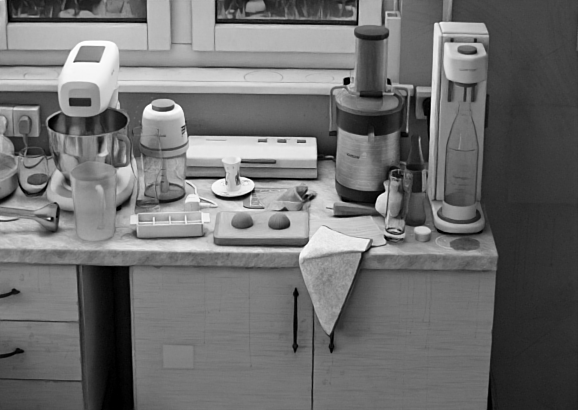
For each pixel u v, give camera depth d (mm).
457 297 3516
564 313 4166
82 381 3617
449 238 3543
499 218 4069
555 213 4061
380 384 3599
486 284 3503
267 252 3464
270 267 3496
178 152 3685
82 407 3635
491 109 3960
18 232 3550
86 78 3552
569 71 3919
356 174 3695
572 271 4121
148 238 3527
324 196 3775
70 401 3630
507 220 4070
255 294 3521
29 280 3517
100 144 3604
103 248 3472
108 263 3477
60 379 3609
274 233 3510
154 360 3586
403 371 3586
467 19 3874
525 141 3989
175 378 3602
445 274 3495
